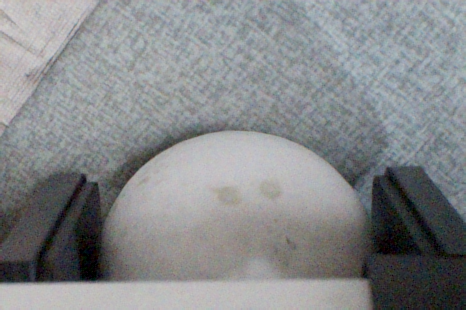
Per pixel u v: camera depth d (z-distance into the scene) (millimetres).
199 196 106
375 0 114
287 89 126
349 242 107
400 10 113
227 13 122
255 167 108
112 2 127
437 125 121
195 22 124
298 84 125
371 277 52
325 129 128
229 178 107
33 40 134
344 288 53
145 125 138
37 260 97
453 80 117
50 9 129
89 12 127
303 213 104
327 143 129
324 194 108
